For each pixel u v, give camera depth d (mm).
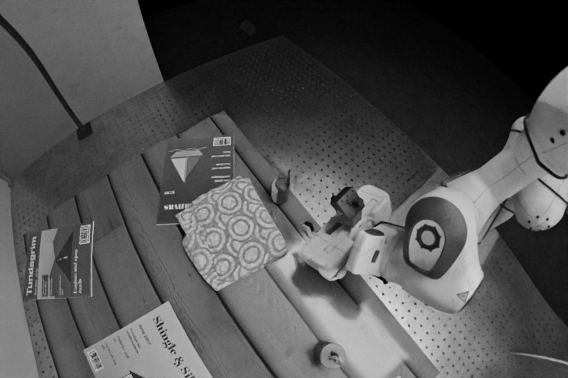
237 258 570
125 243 599
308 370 491
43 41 571
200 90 872
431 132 1988
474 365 482
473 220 276
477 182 329
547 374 457
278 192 608
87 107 903
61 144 741
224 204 625
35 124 754
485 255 620
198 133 774
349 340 524
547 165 209
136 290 547
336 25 2730
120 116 804
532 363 470
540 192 294
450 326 538
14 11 472
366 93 2153
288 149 764
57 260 550
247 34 2525
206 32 2536
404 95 2185
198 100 847
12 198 627
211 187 682
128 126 783
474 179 333
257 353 504
